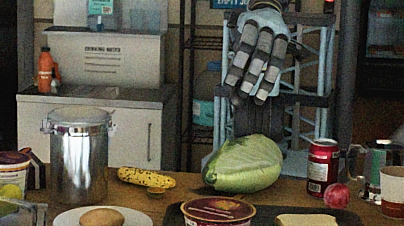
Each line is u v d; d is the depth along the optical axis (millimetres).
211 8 4074
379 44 7989
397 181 1729
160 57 4055
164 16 4132
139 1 4138
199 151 4253
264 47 1525
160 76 4085
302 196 1889
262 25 1558
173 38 4162
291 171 2238
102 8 3987
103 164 1811
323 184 1854
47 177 1991
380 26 7954
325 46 2359
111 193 1886
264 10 1572
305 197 1883
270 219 1733
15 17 7040
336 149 1850
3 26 6298
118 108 3833
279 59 1522
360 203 1850
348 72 2339
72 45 4103
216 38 4046
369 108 7200
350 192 1923
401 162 1838
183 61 3787
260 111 2301
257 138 1905
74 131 1765
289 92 2540
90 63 4104
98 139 1787
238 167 1822
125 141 3859
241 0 4041
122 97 3879
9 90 7657
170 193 1893
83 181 1789
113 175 2015
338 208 1782
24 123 3927
